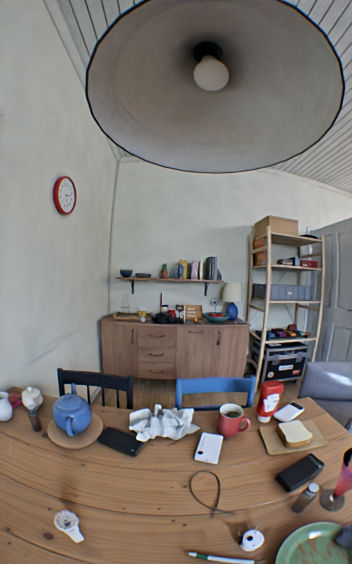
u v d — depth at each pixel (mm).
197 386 774
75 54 602
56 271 1125
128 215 2232
